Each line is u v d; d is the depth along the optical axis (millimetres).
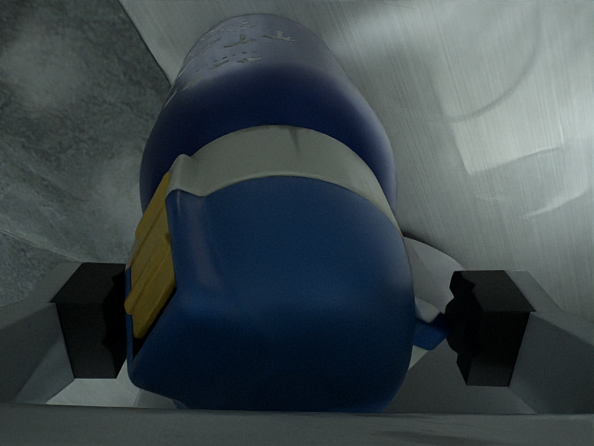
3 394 75
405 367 78
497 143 230
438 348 164
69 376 87
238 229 74
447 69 209
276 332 67
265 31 153
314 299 67
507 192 246
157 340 67
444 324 96
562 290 288
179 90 123
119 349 90
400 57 205
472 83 213
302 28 181
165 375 69
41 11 183
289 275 68
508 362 86
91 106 205
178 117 111
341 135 107
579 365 74
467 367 88
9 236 238
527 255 271
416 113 219
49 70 196
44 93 200
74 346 85
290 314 67
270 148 91
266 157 88
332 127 106
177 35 193
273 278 68
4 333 73
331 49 201
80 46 191
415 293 195
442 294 200
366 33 198
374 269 74
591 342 72
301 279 68
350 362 72
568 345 75
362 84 210
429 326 92
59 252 245
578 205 254
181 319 64
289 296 67
